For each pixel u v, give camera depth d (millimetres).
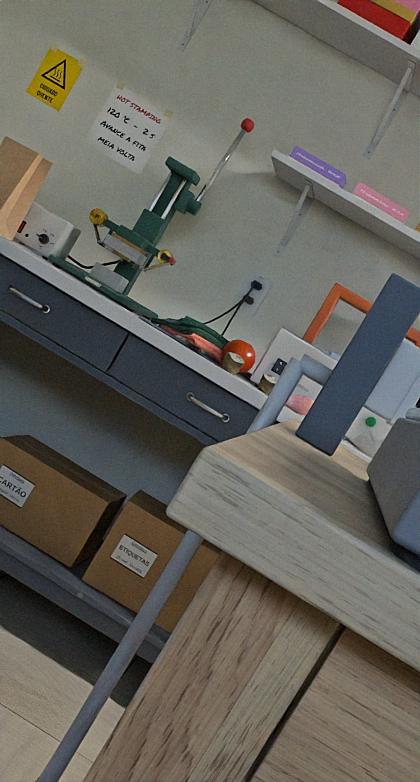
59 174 3186
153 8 3126
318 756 496
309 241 3115
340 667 492
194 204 2886
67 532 2732
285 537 459
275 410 999
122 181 3166
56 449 3237
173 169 2863
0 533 2679
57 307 2570
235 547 462
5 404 3247
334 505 538
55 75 3169
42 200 3197
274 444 704
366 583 457
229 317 3154
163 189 2881
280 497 459
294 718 496
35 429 3241
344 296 2752
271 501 459
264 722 496
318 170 2877
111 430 3214
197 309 3163
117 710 2591
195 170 3140
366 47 2908
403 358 955
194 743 500
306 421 954
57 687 2518
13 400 3243
